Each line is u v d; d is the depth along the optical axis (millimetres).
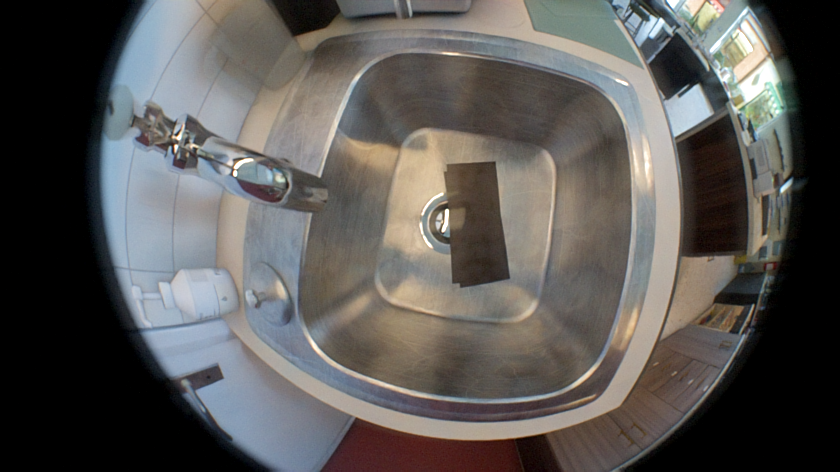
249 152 52
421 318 223
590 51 172
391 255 266
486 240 256
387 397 87
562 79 166
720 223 204
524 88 194
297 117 160
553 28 182
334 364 98
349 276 194
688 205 412
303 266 125
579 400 69
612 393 62
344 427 272
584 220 194
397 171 299
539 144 293
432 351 155
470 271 246
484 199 271
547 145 283
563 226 237
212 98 110
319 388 86
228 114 142
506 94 210
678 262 99
